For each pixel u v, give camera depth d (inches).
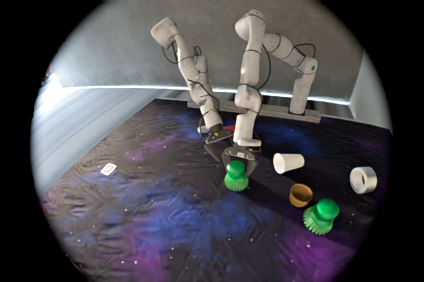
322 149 30.99
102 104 146.96
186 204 25.77
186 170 31.18
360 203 21.59
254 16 21.30
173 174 30.81
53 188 31.11
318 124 37.03
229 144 35.38
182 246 21.00
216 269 18.49
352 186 23.82
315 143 32.48
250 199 25.14
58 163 87.57
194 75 26.81
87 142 100.31
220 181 28.35
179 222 23.64
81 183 31.54
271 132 36.78
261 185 26.78
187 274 18.35
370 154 28.15
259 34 22.02
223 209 24.43
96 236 22.75
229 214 23.73
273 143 33.99
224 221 23.03
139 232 22.96
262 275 17.35
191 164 32.21
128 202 27.12
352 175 23.87
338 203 22.39
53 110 164.53
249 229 21.74
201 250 20.39
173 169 31.77
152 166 33.06
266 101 111.45
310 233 20.05
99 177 32.33
